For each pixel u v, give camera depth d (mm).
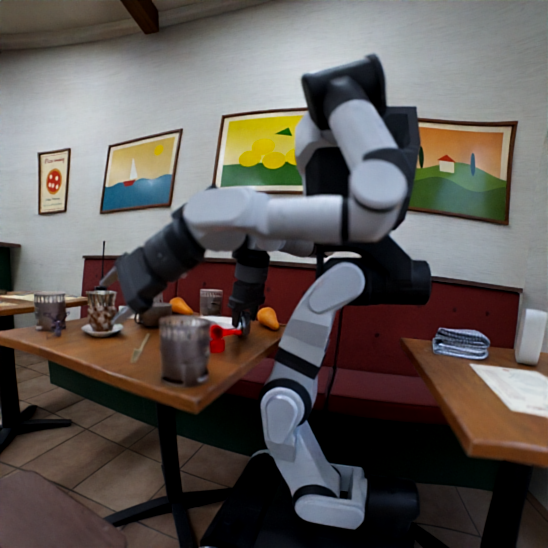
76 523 413
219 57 1584
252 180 1625
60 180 2062
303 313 657
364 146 376
